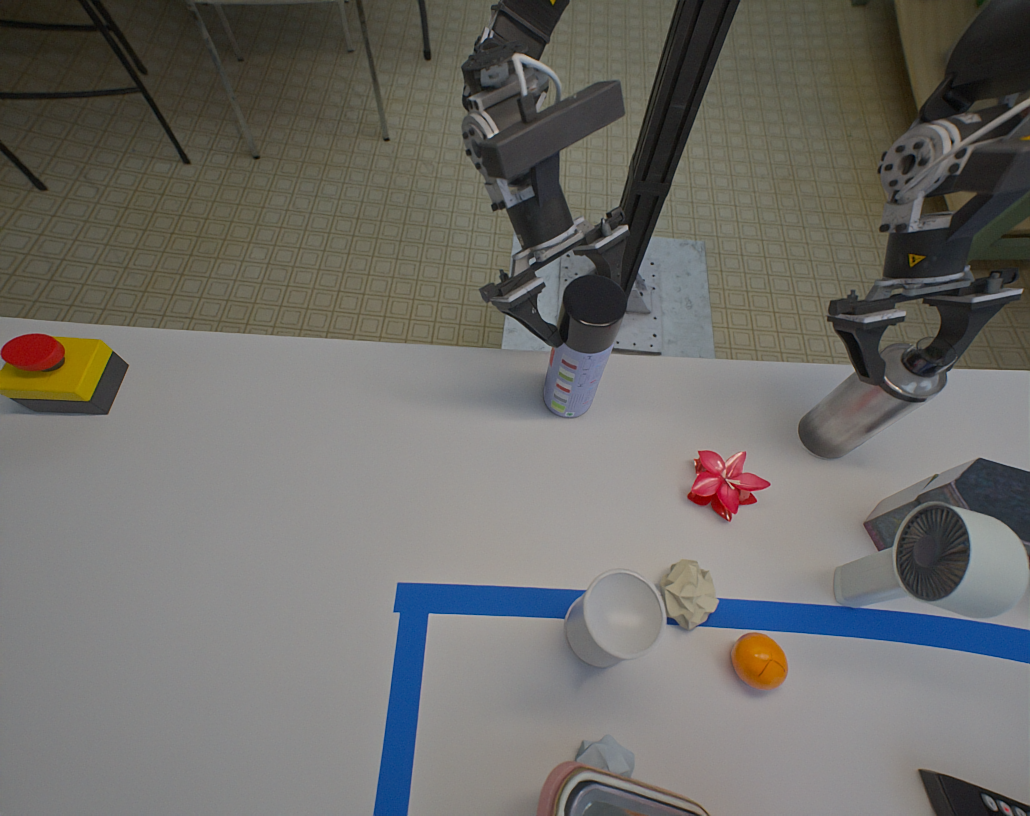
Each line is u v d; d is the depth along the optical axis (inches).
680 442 27.53
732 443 27.68
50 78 81.97
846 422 24.83
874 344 21.61
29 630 22.43
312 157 80.07
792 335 70.71
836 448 26.41
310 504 25.01
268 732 21.09
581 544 24.87
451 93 88.48
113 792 20.40
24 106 79.21
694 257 50.78
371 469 25.92
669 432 27.75
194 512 24.58
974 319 22.26
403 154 81.62
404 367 28.57
